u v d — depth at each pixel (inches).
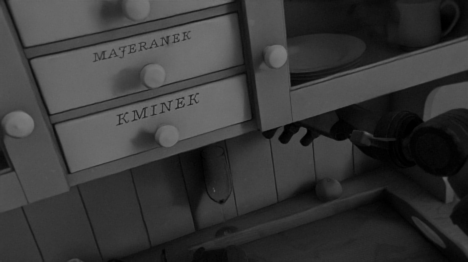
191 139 28.69
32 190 25.81
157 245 43.70
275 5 26.38
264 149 43.58
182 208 43.04
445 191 42.62
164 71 25.25
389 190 42.91
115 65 25.34
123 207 41.00
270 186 45.43
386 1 42.19
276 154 44.25
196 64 26.81
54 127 25.59
